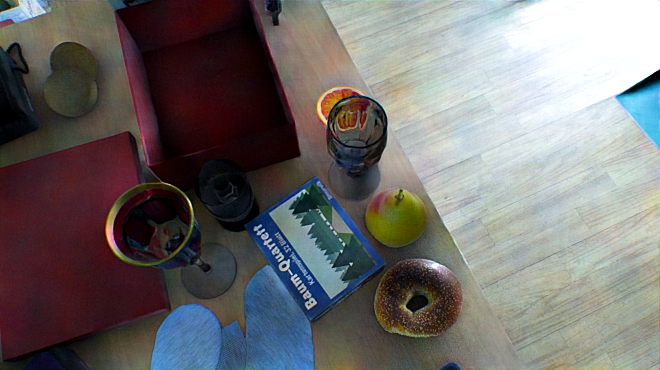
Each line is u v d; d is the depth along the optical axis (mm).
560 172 1627
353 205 667
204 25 744
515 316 1464
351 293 613
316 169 686
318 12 783
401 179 680
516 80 1755
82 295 602
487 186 1612
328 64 748
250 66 743
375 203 616
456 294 595
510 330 1450
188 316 614
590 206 1584
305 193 626
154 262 424
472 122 1696
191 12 713
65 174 660
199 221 661
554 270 1512
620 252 1530
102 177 658
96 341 607
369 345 602
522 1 1880
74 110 703
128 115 720
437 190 1609
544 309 1470
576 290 1489
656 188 1604
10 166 665
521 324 1456
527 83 1750
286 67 747
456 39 1820
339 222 612
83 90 704
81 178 658
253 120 710
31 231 632
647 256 1524
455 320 592
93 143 676
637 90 1732
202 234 654
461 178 1623
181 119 712
